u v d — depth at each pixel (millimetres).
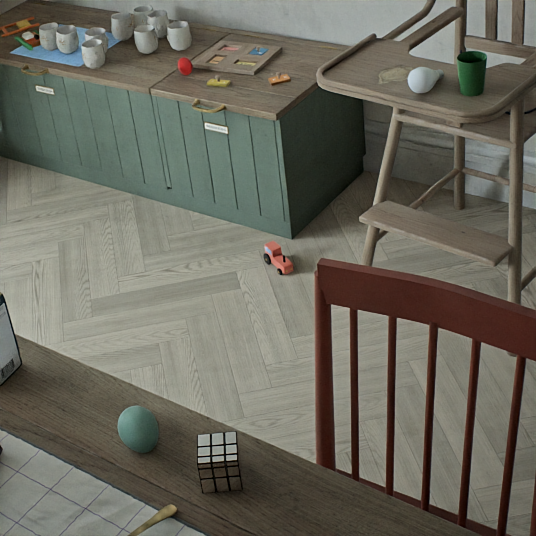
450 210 3311
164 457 1545
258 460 1511
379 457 2481
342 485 1447
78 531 1450
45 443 1610
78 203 3714
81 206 3693
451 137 3325
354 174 3543
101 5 4056
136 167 3598
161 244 3404
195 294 3143
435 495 2361
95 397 1682
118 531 1439
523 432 2480
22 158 4031
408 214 2812
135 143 3540
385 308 1654
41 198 3786
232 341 2929
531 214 3224
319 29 3455
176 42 3529
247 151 3222
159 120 3408
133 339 3006
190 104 3281
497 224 3207
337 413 2626
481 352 2734
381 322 2898
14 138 3974
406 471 2433
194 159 3392
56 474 1549
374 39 2721
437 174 3415
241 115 3165
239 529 1410
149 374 2865
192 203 3527
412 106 2380
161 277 3246
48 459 1578
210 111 3158
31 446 1608
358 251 3200
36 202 3767
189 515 1444
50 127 3797
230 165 3300
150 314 3094
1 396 1721
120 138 3577
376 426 2568
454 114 2306
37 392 1715
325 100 3261
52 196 3786
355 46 2673
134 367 2900
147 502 1475
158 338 2992
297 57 3365
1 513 1501
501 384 2624
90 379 1721
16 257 3476
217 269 3236
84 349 3003
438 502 2343
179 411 1623
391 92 2453
